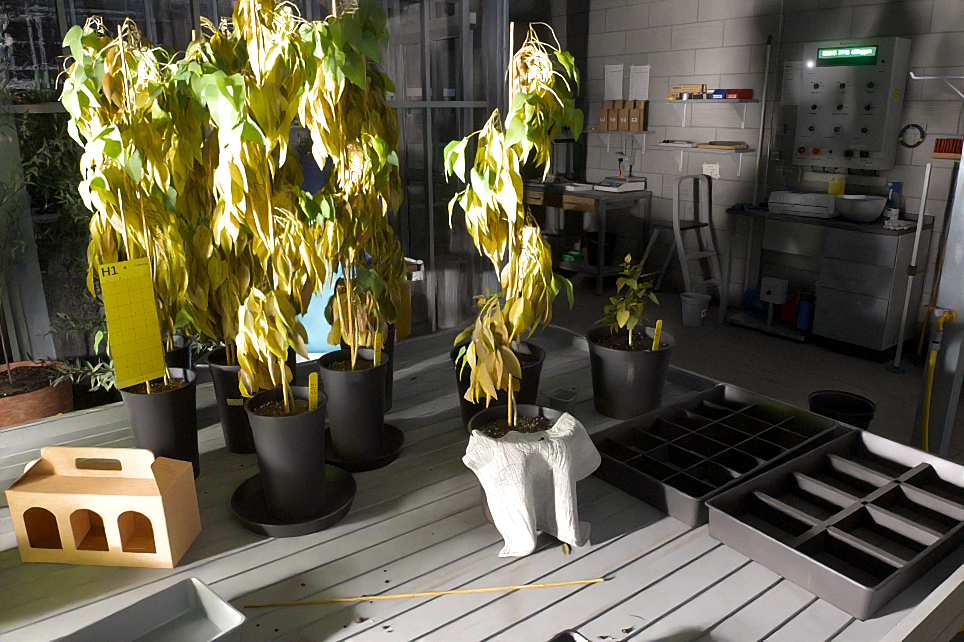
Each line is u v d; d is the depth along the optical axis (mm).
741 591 1179
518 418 1462
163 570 1241
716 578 1214
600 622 1112
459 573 1235
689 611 1133
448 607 1149
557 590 1189
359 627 1104
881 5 4427
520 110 1188
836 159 4631
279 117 1183
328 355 1648
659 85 5932
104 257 1585
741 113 5326
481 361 1371
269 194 1264
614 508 1435
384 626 1102
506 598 1170
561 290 6282
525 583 1207
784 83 5046
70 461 1262
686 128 5794
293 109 1254
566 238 6663
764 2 5055
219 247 1512
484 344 1321
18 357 3514
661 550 1295
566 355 2334
